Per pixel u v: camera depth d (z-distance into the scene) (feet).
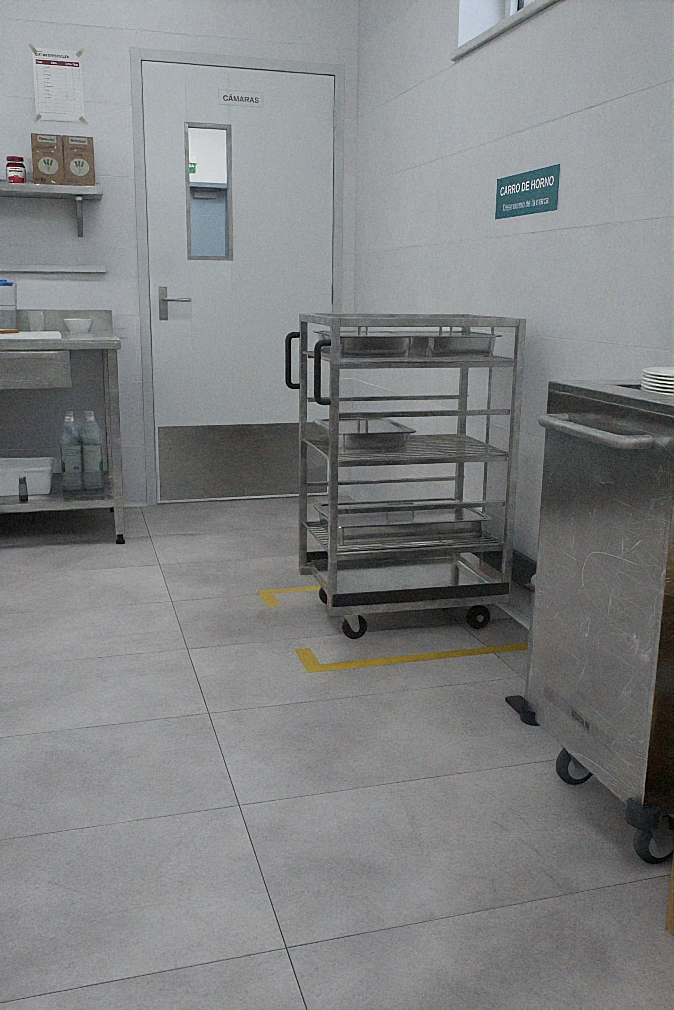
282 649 9.175
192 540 13.083
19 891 5.463
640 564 5.281
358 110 14.593
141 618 9.982
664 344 7.395
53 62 13.279
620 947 5.060
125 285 14.272
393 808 6.387
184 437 15.066
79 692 8.146
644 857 5.743
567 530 6.052
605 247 8.129
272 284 14.907
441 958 4.959
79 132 13.600
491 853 5.890
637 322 7.731
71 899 5.398
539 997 4.694
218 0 13.724
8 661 8.798
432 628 9.797
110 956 4.943
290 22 14.078
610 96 7.933
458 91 10.926
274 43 14.082
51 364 11.950
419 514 9.798
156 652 9.059
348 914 5.298
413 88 12.297
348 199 14.942
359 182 14.739
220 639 9.416
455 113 11.042
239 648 9.187
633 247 7.729
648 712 5.283
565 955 4.993
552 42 8.808
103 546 12.724
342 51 14.390
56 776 6.748
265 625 9.822
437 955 4.981
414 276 12.631
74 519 14.174
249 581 11.287
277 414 15.423
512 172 9.729
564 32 8.592
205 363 14.893
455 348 9.108
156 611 10.203
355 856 5.841
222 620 9.954
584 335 8.538
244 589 10.985
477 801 6.488
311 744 7.270
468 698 8.126
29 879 5.574
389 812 6.338
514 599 10.219
